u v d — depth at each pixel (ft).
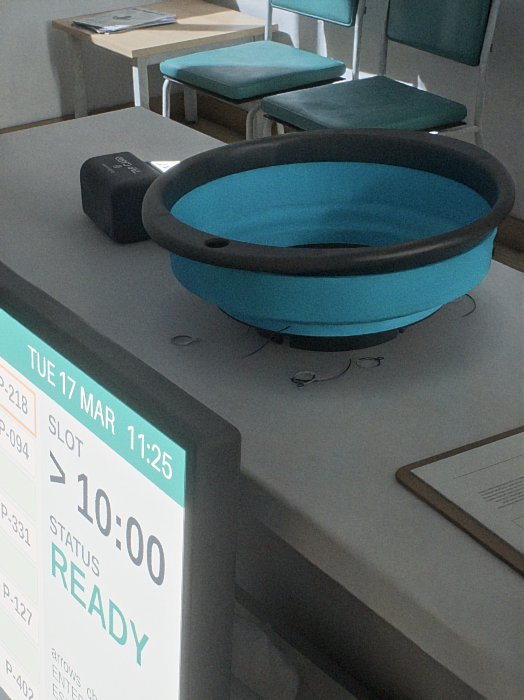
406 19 12.951
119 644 2.533
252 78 13.338
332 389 2.932
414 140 3.396
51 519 2.688
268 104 12.697
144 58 14.740
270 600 3.996
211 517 2.222
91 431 2.465
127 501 2.397
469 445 2.686
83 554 2.592
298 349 3.109
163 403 2.271
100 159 3.816
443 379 2.959
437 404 2.860
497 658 2.130
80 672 2.708
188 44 14.838
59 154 4.424
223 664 2.352
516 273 3.460
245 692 3.526
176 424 2.218
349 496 2.552
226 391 2.937
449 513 2.473
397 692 3.547
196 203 3.334
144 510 2.349
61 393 2.542
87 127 4.679
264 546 3.940
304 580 3.798
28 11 15.887
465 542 2.408
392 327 3.001
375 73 14.332
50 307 2.633
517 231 13.114
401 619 2.322
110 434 2.404
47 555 2.738
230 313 3.086
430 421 2.796
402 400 2.879
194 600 2.275
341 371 3.006
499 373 2.976
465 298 3.333
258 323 3.025
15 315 2.655
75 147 4.485
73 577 2.651
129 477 2.373
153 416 2.263
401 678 3.513
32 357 2.621
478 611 2.231
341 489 2.574
